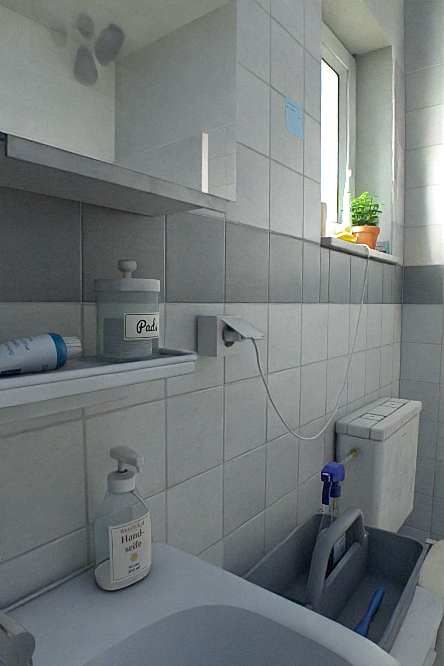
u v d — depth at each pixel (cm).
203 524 76.8
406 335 168.0
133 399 62.6
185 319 70.6
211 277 75.3
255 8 81.9
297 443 103.8
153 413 65.9
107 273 58.0
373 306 141.9
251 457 88.1
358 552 87.6
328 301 113.9
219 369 78.3
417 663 69.5
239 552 86.4
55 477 53.1
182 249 69.2
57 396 37.3
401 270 165.7
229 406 81.2
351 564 84.4
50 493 52.6
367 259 125.4
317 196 106.0
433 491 164.3
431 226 160.2
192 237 70.9
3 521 48.0
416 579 82.6
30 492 50.5
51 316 51.8
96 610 48.2
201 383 74.5
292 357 99.6
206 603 50.2
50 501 52.7
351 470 116.7
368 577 92.2
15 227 47.7
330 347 116.1
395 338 163.4
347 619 79.4
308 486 109.9
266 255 88.9
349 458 109.9
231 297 80.1
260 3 83.2
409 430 132.3
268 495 94.2
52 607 48.4
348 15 135.1
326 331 113.6
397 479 125.2
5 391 33.7
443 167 156.3
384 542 91.7
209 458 77.2
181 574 55.3
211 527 78.7
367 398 141.6
